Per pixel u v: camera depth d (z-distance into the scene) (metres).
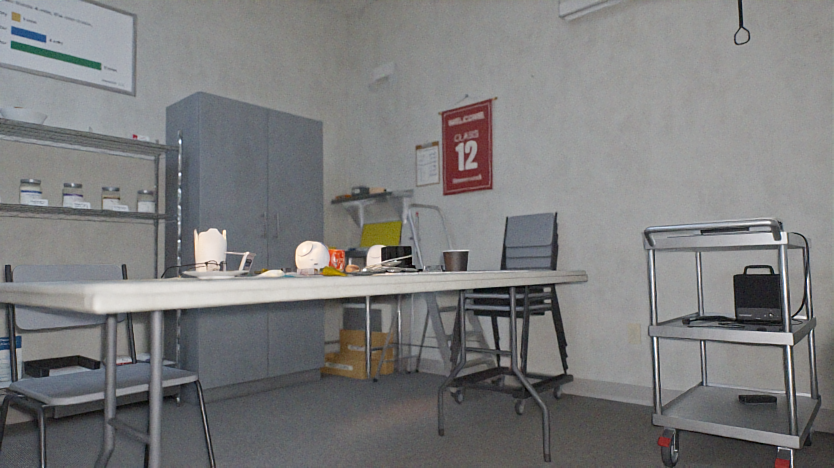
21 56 2.855
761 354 2.539
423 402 3.019
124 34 3.256
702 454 2.108
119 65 3.225
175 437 2.454
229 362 3.154
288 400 3.124
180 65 3.514
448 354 3.181
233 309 3.192
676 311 2.796
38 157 2.892
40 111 2.911
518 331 3.418
